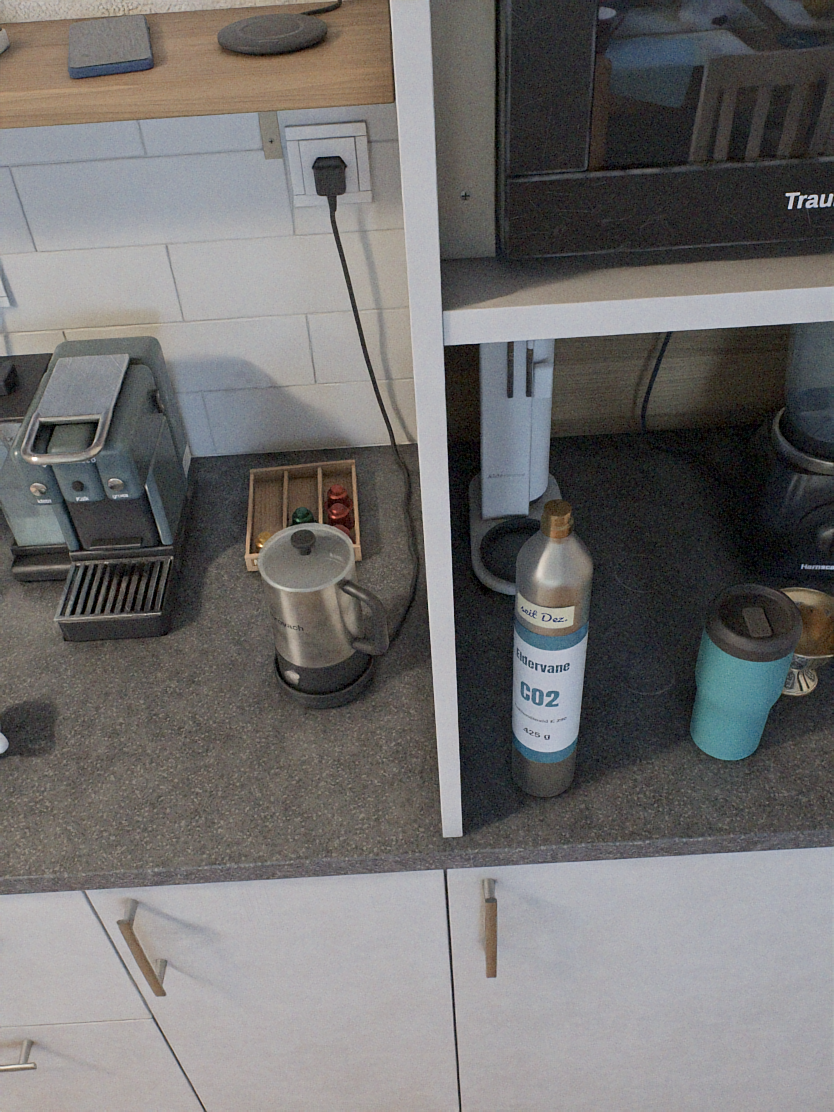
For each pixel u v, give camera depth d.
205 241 1.167
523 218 0.550
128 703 1.062
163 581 1.138
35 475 1.025
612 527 1.226
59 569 1.184
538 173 0.534
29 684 1.088
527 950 1.081
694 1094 1.394
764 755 0.972
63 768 1.004
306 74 0.843
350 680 1.032
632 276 0.577
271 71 0.850
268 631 1.128
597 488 1.282
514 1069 1.309
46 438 1.024
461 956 1.085
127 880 0.926
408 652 1.094
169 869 0.917
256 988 1.121
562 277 0.580
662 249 0.567
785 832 0.911
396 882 0.974
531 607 0.779
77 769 1.003
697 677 0.931
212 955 1.064
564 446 1.350
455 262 0.601
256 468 1.350
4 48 0.932
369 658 1.066
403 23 0.456
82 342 1.155
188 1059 1.250
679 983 1.150
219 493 1.314
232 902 0.989
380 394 1.317
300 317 1.236
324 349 1.268
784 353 1.288
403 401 1.325
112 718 1.048
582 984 1.143
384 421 1.346
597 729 1.005
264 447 1.368
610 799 0.945
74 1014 1.151
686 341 1.271
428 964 1.095
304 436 1.358
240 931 1.030
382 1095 1.356
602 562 1.181
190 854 0.926
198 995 1.128
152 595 1.124
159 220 1.146
